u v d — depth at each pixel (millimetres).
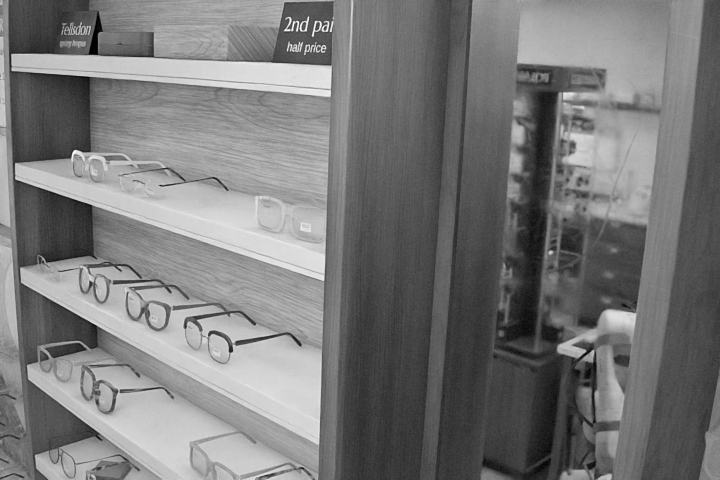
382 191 952
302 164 1214
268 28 1119
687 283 675
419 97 970
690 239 660
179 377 1550
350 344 962
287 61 1046
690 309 694
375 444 1036
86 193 1355
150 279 1443
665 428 708
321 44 1010
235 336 1282
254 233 1040
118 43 1306
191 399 1531
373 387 1010
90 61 1288
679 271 654
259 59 1119
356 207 924
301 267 983
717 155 675
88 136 1674
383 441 1048
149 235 1556
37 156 1597
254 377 1124
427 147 999
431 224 1035
